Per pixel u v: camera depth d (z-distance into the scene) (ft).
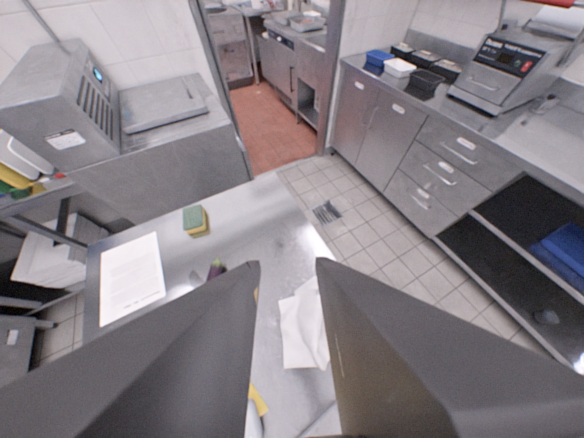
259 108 9.123
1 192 2.274
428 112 3.390
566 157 2.558
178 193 2.976
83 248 3.258
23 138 1.710
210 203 2.214
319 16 6.968
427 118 3.500
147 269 1.791
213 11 8.699
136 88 3.190
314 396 1.284
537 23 2.863
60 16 2.406
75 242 3.127
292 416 1.232
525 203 3.638
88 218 4.610
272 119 8.569
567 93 3.200
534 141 2.757
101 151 2.081
